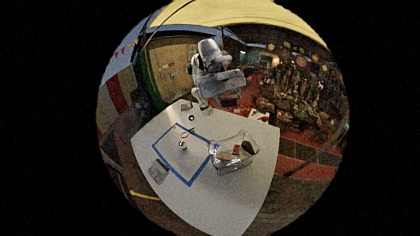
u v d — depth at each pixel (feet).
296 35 4.976
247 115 8.095
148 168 1.753
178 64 6.256
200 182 1.709
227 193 1.481
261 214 1.912
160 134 2.957
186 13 2.044
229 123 3.352
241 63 19.835
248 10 2.021
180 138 2.834
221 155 1.590
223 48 11.009
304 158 3.872
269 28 6.867
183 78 7.457
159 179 1.514
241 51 17.227
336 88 3.621
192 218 0.849
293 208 1.397
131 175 2.783
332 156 2.406
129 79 10.690
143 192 2.216
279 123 6.069
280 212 1.597
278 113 5.872
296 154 4.349
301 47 4.716
